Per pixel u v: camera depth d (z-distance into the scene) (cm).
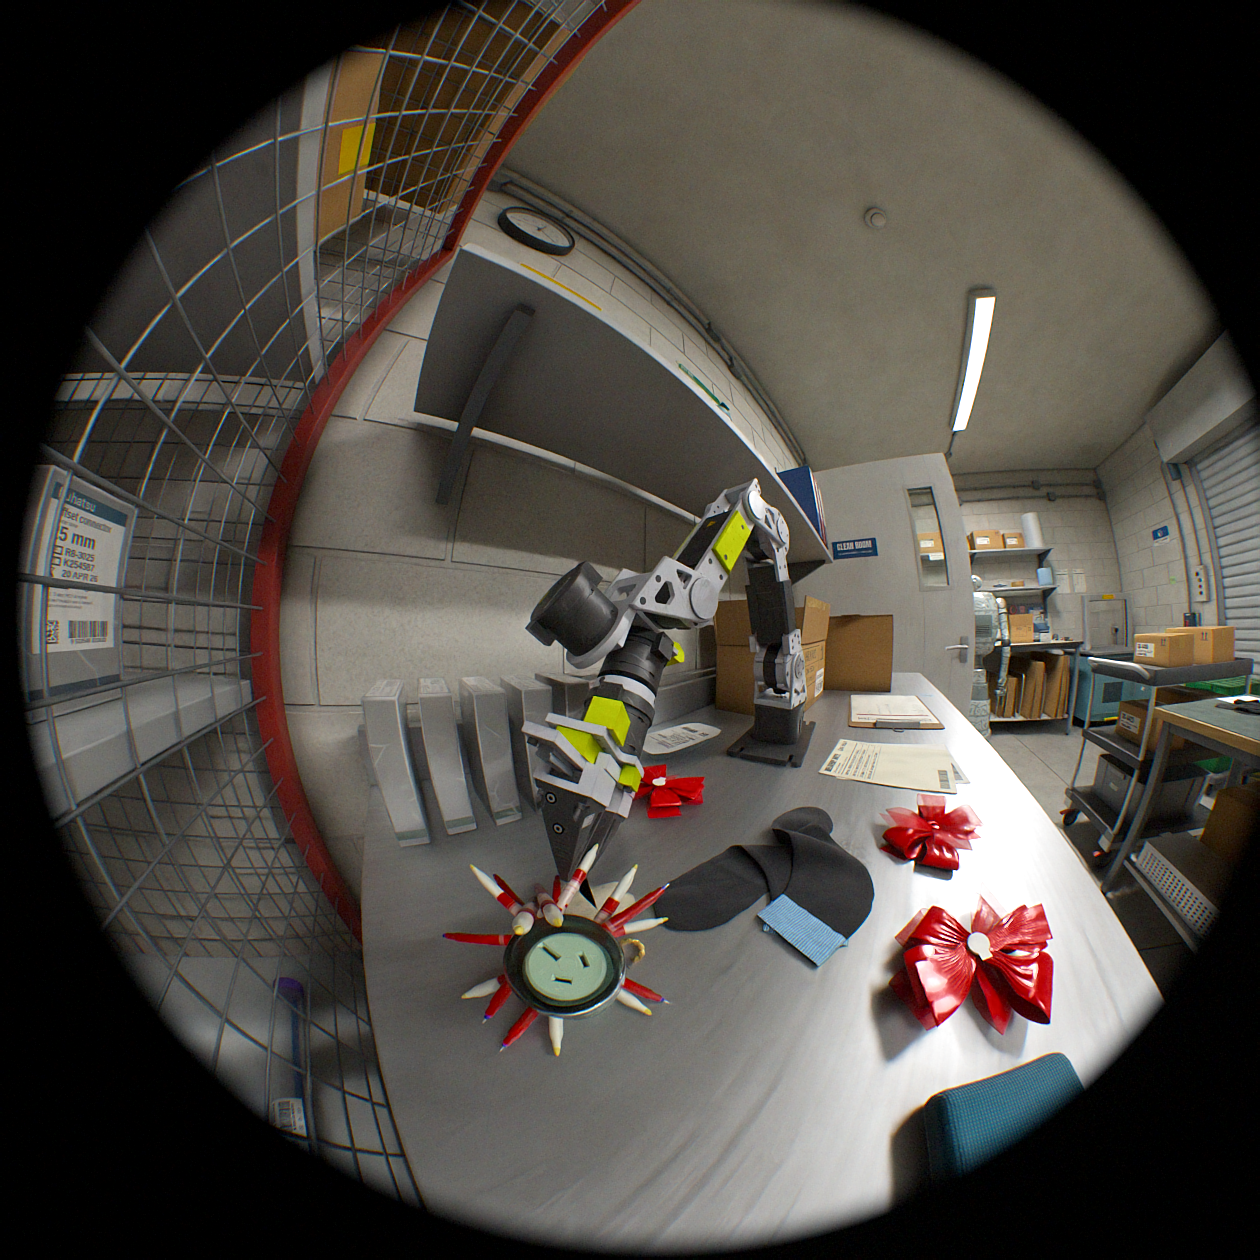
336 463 18.3
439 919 7.9
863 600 121.4
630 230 51.1
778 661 42.3
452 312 12.5
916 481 96.6
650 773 33.1
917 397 120.0
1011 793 10.7
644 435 40.0
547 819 13.3
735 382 121.5
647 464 49.2
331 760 17.2
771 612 43.2
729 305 96.9
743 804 27.6
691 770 37.6
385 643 26.0
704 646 80.4
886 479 108.8
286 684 14.0
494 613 38.7
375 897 6.7
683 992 6.1
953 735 29.8
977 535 163.7
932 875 8.8
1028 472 110.0
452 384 22.4
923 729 36.4
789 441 203.1
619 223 46.6
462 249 6.5
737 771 36.3
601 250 48.8
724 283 81.7
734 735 51.2
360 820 17.9
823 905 10.7
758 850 18.0
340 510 20.1
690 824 24.6
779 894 13.1
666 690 61.4
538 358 22.2
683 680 72.6
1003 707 122.4
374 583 24.9
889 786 23.8
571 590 20.1
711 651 83.2
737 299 91.6
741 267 69.3
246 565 8.7
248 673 9.4
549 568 46.1
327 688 18.8
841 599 130.0
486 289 11.5
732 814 25.8
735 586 96.4
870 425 175.3
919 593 99.8
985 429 106.8
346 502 20.6
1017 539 126.2
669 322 78.0
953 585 86.3
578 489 50.4
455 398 25.0
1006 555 151.5
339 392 14.2
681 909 12.9
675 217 43.7
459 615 34.5
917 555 99.9
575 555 50.0
